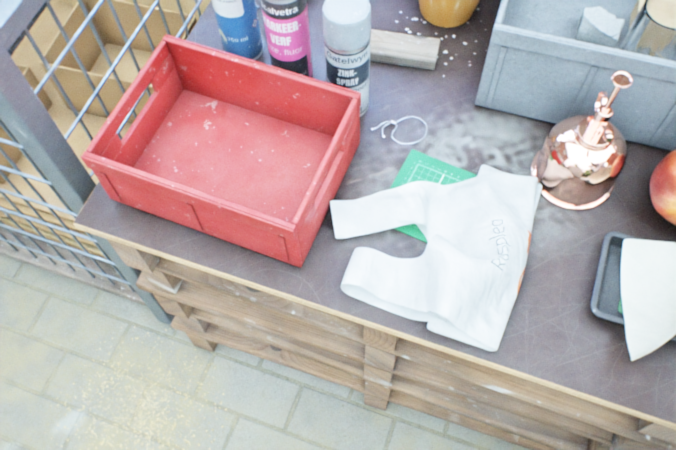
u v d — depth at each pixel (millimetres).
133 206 939
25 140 873
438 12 1057
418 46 1049
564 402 944
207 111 1010
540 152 926
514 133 994
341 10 849
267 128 993
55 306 1540
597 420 931
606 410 937
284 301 1025
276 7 883
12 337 1508
